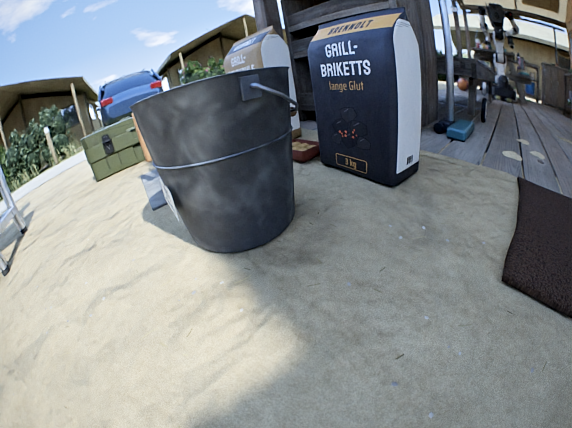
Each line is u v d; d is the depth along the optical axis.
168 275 0.335
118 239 0.449
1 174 0.474
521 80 1.855
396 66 0.338
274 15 0.872
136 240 0.434
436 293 0.233
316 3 0.952
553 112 1.632
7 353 0.139
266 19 0.859
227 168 0.279
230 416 0.153
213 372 0.196
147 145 0.284
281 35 0.936
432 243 0.307
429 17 0.678
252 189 0.308
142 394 0.165
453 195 0.402
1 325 0.186
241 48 0.752
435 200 0.400
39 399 0.103
